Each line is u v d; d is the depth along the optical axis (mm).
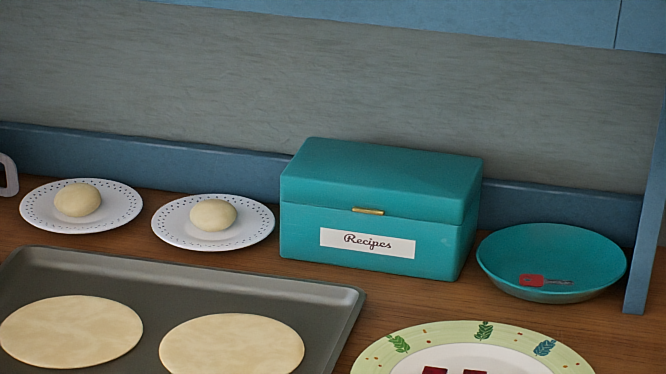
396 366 1437
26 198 1683
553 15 1162
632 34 1158
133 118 1708
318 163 1573
